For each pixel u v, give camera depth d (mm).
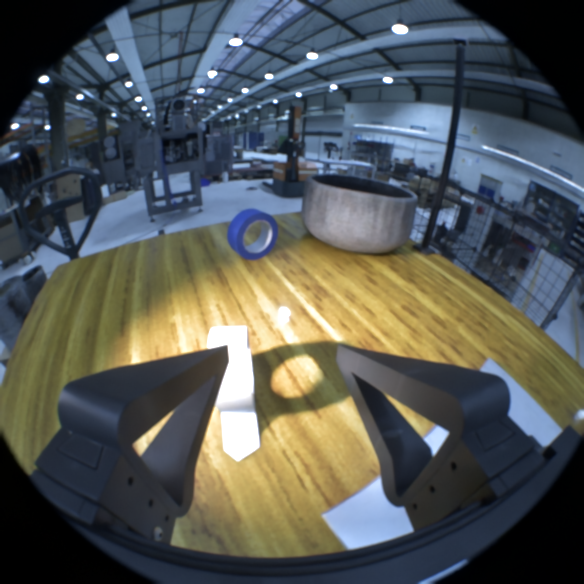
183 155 3046
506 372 285
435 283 515
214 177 5656
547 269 3073
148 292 425
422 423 236
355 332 374
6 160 1750
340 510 148
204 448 206
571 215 3428
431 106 6751
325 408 262
